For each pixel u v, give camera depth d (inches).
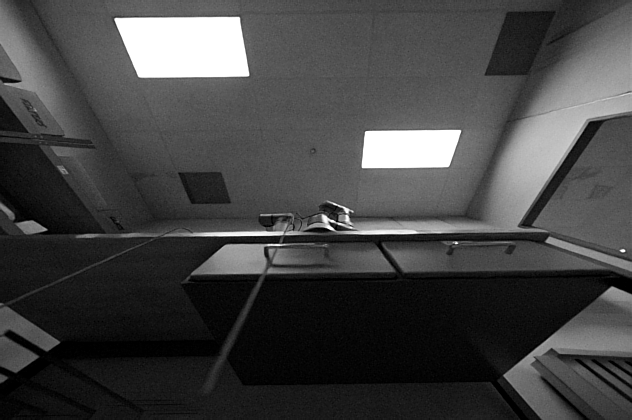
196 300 13.89
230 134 79.85
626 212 102.23
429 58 67.23
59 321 25.85
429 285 13.23
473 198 96.62
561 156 61.26
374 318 15.34
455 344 17.77
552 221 104.92
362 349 18.13
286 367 20.11
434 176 90.51
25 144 47.05
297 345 17.60
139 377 25.25
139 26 62.44
